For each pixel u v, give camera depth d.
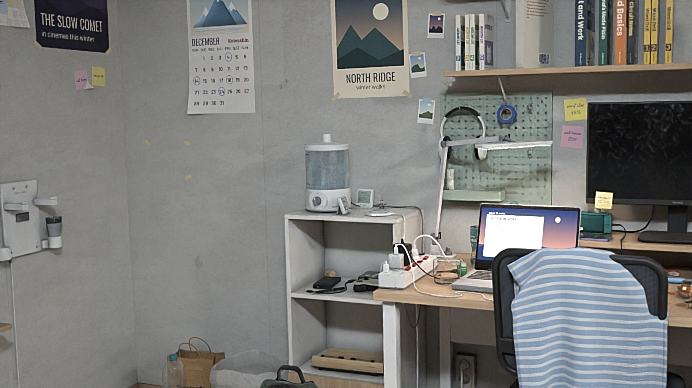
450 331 2.867
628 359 1.981
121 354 3.464
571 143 2.693
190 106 3.263
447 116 2.784
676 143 2.437
